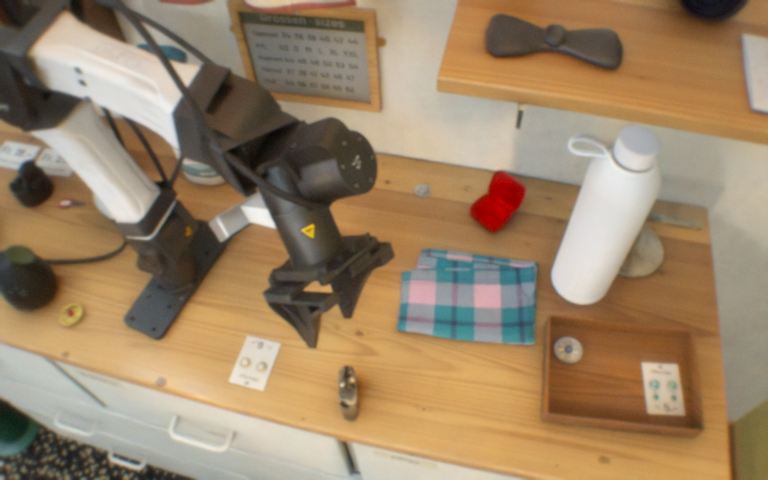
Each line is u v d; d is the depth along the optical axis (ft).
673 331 2.425
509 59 1.520
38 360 2.784
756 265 3.195
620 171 1.973
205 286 2.752
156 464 4.671
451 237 2.865
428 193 3.023
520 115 1.465
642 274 2.669
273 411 2.380
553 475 2.176
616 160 1.983
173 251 2.380
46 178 3.097
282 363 2.507
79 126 1.951
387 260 1.925
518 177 3.076
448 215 2.945
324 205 1.751
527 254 2.788
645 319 2.553
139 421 3.330
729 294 3.475
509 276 2.687
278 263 2.815
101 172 2.065
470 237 2.860
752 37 1.536
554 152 2.919
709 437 2.219
